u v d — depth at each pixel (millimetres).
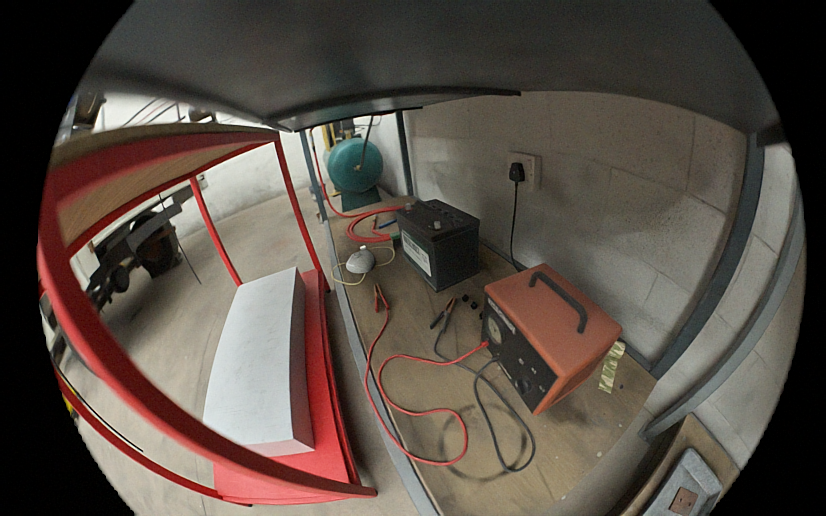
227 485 233
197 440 80
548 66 143
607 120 371
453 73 200
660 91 101
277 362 481
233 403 366
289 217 2237
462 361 512
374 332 618
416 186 1609
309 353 623
